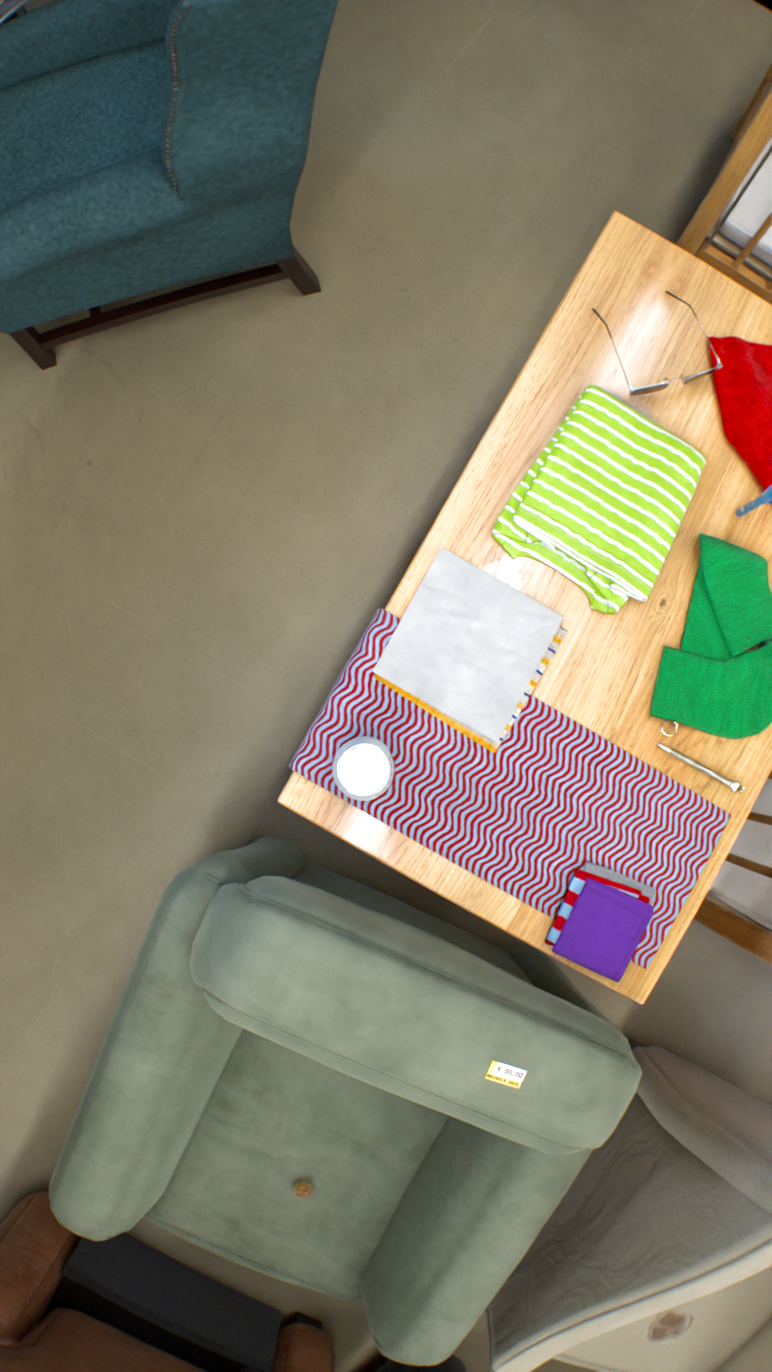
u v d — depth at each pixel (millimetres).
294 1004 879
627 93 1832
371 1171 1326
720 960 1758
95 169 1367
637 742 1027
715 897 1624
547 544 1023
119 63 1376
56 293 1491
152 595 1789
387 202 1819
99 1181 1137
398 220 1817
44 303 1512
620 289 1047
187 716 1780
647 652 1030
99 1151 1135
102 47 1384
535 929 1019
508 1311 1269
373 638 1029
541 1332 1121
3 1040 1757
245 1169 1326
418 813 1024
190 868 1176
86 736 1779
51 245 1273
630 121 1828
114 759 1778
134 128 1368
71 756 1778
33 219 1237
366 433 1799
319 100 1831
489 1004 882
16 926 1766
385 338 1807
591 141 1825
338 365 1805
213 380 1805
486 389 1802
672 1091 1327
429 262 1813
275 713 1780
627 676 1030
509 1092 871
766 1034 1751
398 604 1033
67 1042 1756
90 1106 1143
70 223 1252
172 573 1790
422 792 1024
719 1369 1300
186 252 1491
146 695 1782
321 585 1788
